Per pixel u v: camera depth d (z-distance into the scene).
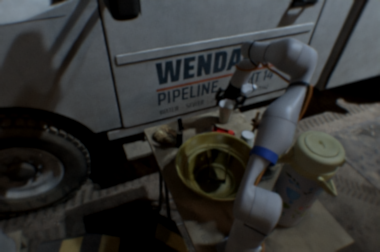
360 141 2.342
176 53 1.360
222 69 1.564
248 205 0.597
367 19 1.729
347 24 1.757
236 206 0.615
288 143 0.638
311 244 0.866
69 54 1.163
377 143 2.327
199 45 1.383
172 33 1.284
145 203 1.850
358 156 2.209
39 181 1.655
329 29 1.697
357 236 1.701
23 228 1.698
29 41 1.067
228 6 1.306
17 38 1.043
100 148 2.227
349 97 2.846
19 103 1.222
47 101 1.270
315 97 2.835
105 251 1.312
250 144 1.095
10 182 1.560
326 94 2.881
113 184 1.961
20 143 1.366
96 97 1.361
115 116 1.491
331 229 0.906
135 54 1.274
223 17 1.335
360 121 2.552
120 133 1.598
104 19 1.119
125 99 1.434
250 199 0.600
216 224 0.911
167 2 1.175
